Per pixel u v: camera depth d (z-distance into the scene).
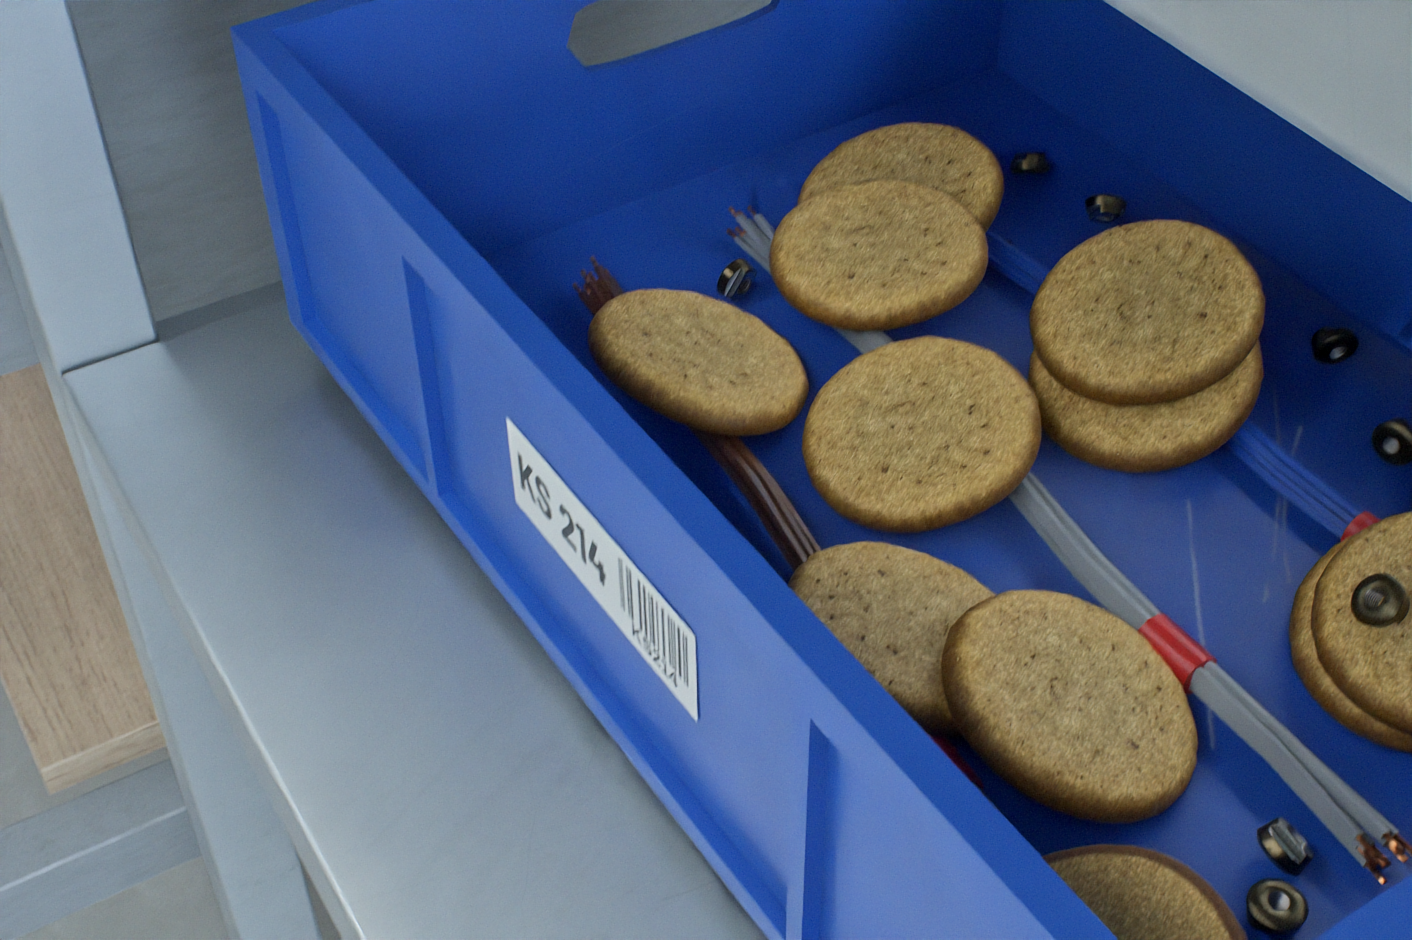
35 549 1.012
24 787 1.144
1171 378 0.547
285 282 0.606
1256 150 0.621
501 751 0.501
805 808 0.393
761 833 0.436
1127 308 0.567
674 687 0.448
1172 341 0.554
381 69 0.573
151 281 0.775
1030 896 0.324
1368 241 0.594
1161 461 0.546
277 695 0.516
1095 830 0.462
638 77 0.630
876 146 0.648
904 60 0.695
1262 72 0.078
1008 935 0.333
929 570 0.507
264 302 0.679
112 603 0.982
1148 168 0.672
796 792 0.394
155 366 0.621
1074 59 0.684
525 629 0.533
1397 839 0.448
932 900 0.367
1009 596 0.486
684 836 0.480
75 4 0.688
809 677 0.365
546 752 0.501
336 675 0.521
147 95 0.725
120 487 0.580
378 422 0.573
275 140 0.562
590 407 0.420
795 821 0.400
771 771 0.415
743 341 0.579
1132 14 0.084
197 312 0.675
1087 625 0.488
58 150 0.574
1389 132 0.073
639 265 0.634
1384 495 0.547
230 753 0.772
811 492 0.551
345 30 0.558
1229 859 0.455
